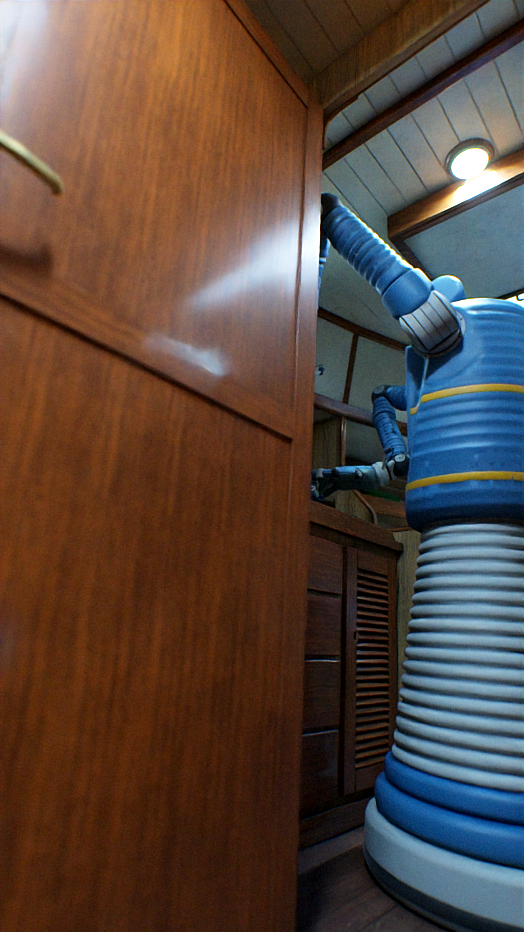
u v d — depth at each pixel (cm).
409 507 137.5
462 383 130.3
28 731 55.2
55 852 55.5
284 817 82.1
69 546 62.0
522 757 105.8
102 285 71.3
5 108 64.1
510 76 134.2
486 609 118.3
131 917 60.8
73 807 57.6
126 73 80.7
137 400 73.0
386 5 121.2
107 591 65.0
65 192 68.9
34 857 53.8
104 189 74.0
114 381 70.5
